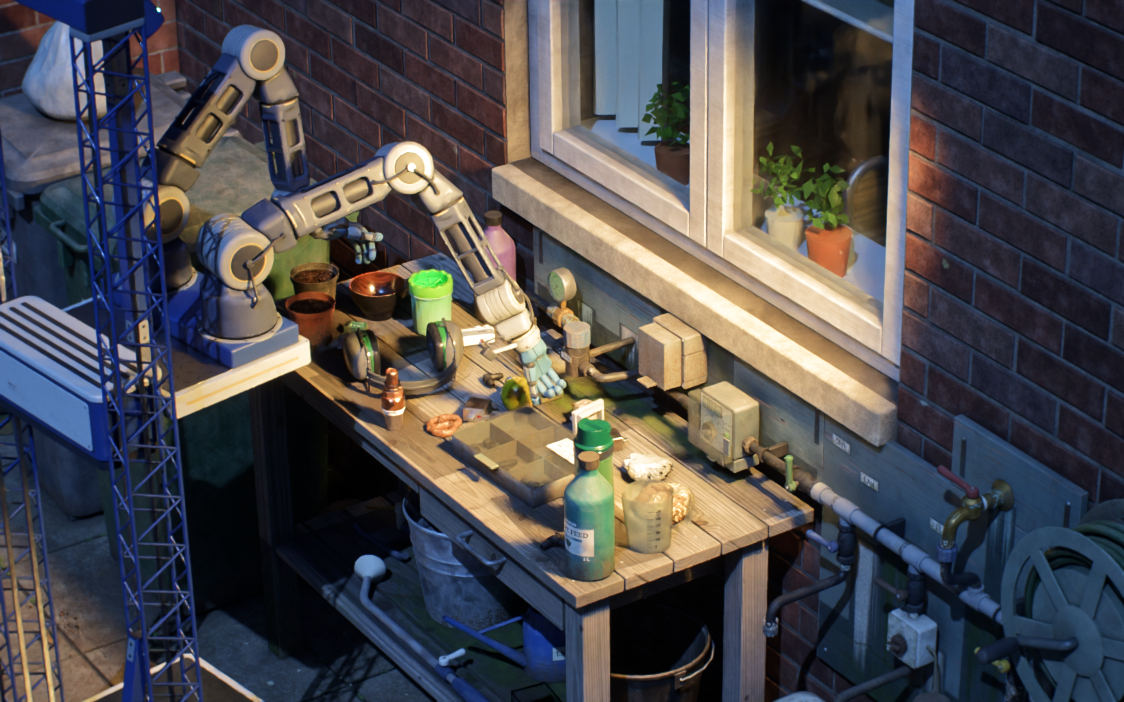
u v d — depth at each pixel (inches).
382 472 279.24
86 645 260.49
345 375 234.92
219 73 219.95
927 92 191.92
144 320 214.70
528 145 243.26
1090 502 188.98
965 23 186.59
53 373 206.93
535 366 221.90
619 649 227.50
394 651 238.26
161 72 294.10
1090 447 187.34
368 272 270.27
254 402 247.45
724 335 218.24
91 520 280.11
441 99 249.67
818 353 212.02
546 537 212.41
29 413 211.92
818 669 222.51
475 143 246.36
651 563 209.06
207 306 212.41
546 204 235.68
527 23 238.33
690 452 223.23
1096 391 185.27
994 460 195.14
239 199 252.28
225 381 211.23
